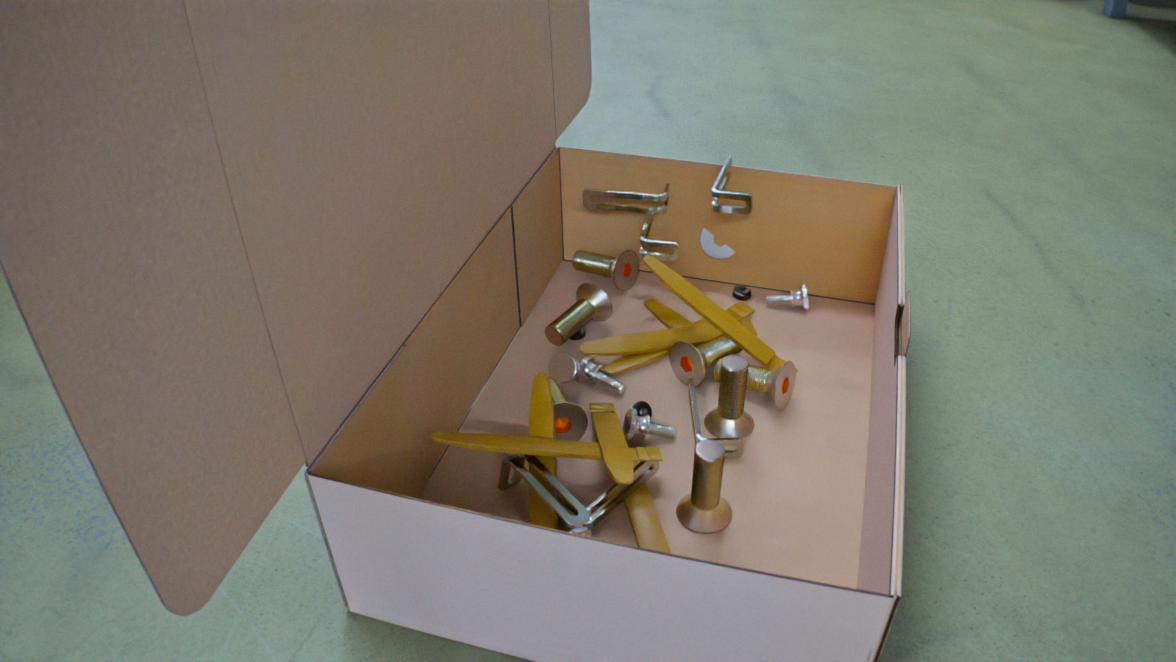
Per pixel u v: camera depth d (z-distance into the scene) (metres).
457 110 0.472
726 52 1.124
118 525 0.476
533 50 0.570
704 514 0.467
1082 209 0.765
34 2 0.205
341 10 0.349
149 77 0.252
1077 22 1.289
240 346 0.317
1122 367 0.573
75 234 0.232
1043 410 0.540
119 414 0.257
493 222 0.546
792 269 0.645
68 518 0.479
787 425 0.535
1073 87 1.035
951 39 1.185
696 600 0.344
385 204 0.411
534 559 0.359
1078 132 0.915
